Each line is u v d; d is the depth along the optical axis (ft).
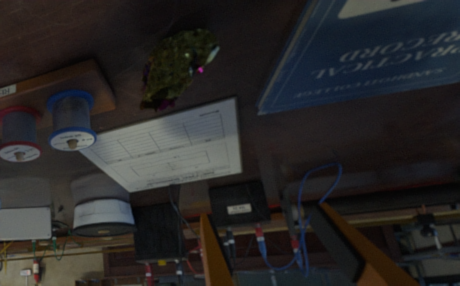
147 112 1.410
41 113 1.286
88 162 1.908
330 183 2.439
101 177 2.153
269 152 1.858
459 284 14.107
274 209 3.152
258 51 1.076
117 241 3.964
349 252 0.408
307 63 1.073
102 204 2.581
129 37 0.999
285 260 10.010
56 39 0.997
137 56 1.079
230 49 1.063
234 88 1.266
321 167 2.089
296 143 1.757
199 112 1.406
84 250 20.893
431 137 1.745
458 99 1.397
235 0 0.886
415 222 2.294
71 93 1.144
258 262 10.283
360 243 0.408
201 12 0.920
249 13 0.929
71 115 1.137
